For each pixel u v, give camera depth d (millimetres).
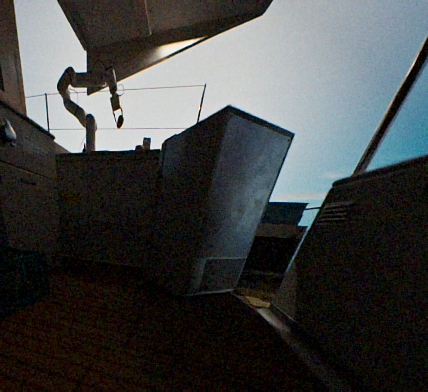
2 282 723
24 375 497
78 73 1471
